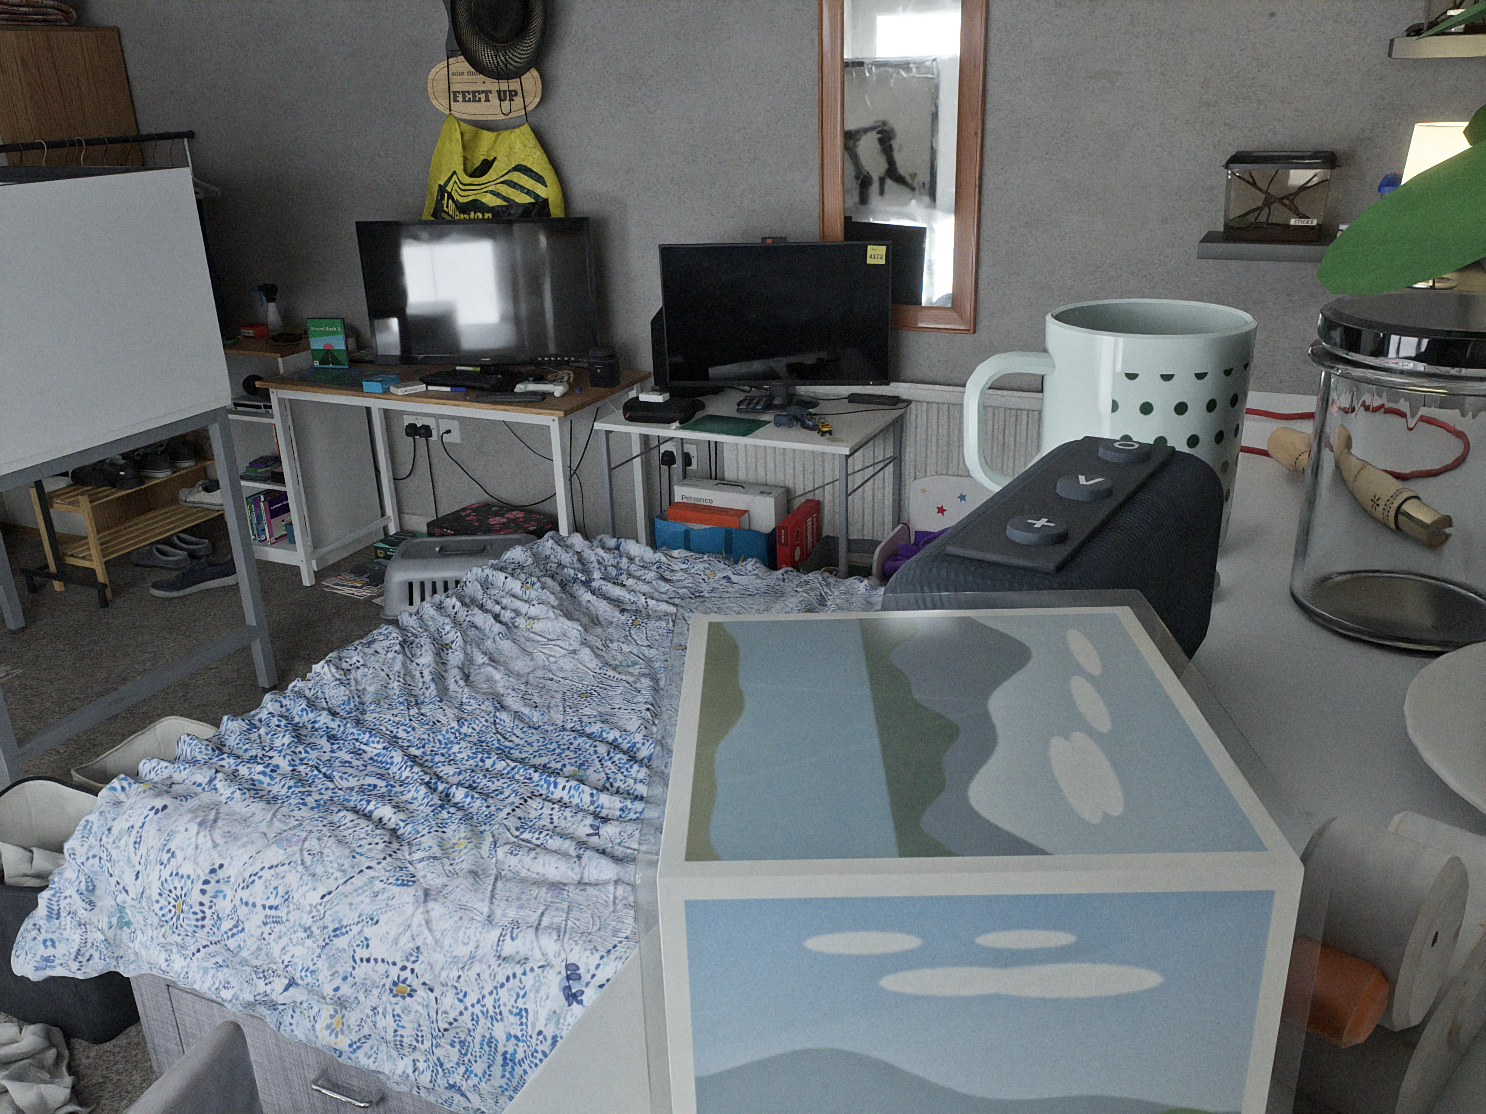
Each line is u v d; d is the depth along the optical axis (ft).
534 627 8.241
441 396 12.687
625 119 12.723
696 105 12.353
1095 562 1.049
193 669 11.086
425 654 7.940
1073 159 11.063
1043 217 11.342
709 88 12.236
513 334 13.003
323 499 14.867
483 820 6.193
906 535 12.459
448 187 13.009
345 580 14.448
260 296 14.972
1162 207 10.895
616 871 5.710
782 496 12.689
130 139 14.205
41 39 14.163
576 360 13.045
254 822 6.236
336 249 14.859
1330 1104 0.784
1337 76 10.014
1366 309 1.389
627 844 5.945
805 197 12.214
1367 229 0.950
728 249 11.586
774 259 11.586
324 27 13.845
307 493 14.616
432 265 12.803
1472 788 1.039
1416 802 1.128
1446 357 1.269
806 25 11.631
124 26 15.023
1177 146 10.677
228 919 5.946
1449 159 0.951
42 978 6.359
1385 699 1.308
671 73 12.346
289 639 13.118
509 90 12.687
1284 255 9.928
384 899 5.682
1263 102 10.294
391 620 12.445
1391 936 0.692
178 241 10.289
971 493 12.098
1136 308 1.772
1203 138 10.572
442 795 6.453
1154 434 1.581
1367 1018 0.675
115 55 15.026
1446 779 1.060
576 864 5.775
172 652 12.900
